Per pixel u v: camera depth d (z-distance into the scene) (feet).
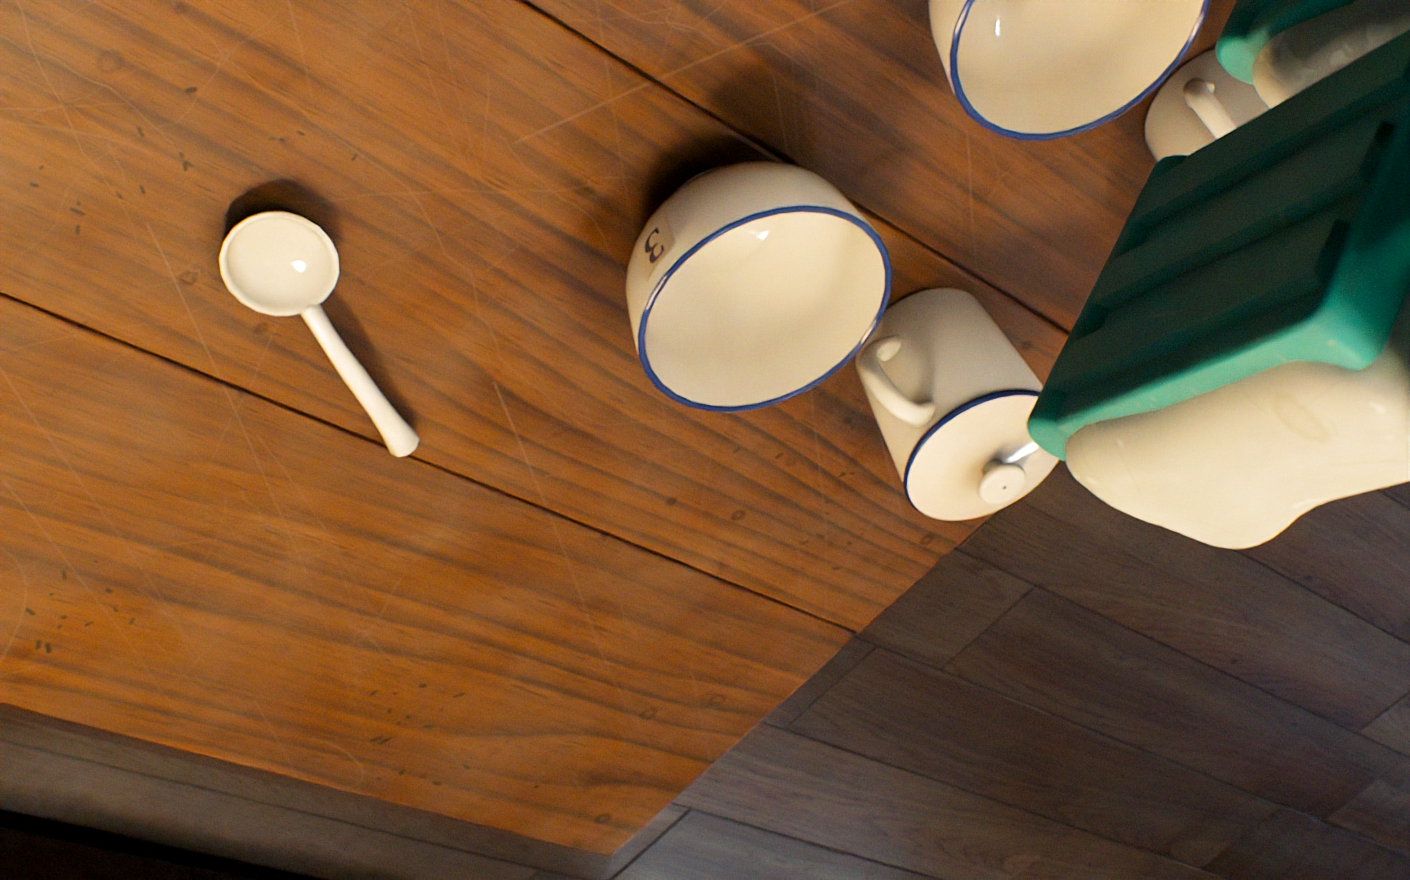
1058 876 9.558
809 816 8.478
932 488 2.729
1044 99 2.459
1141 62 2.441
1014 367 2.718
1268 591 8.433
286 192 2.356
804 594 3.204
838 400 2.915
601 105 2.417
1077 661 8.329
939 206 2.714
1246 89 2.609
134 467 2.570
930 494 2.738
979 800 8.839
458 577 2.912
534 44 2.327
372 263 2.469
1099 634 8.244
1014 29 2.477
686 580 3.084
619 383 2.748
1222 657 8.677
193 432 2.562
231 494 2.656
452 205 2.448
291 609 2.844
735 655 3.255
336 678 2.977
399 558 2.844
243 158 2.305
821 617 3.275
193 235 2.355
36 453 2.503
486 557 2.902
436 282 2.522
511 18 2.293
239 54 2.211
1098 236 2.856
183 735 2.954
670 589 3.087
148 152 2.259
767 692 3.354
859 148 2.597
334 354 2.478
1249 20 0.395
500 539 2.885
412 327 2.560
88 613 2.721
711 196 2.404
